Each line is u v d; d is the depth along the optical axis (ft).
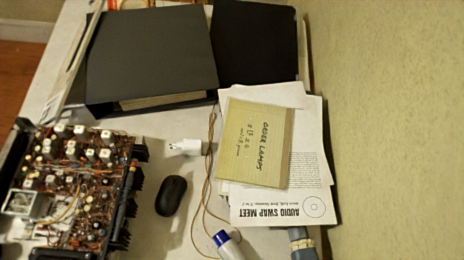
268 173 2.432
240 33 3.377
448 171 1.310
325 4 3.199
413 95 1.592
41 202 2.353
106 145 2.576
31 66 6.034
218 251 2.383
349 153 2.336
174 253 2.444
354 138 2.267
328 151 2.798
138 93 2.749
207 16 3.580
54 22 5.928
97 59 2.889
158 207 2.495
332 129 2.736
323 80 3.088
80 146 2.554
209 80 2.851
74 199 2.328
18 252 2.199
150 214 2.560
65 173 2.419
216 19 3.438
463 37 1.280
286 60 3.265
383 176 1.828
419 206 1.482
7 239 2.230
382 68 1.930
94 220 2.310
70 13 3.438
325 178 2.483
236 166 2.438
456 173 1.265
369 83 2.091
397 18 1.797
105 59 2.893
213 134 2.925
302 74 3.319
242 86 2.824
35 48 6.226
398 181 1.671
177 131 2.910
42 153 2.503
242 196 2.368
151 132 2.884
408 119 1.621
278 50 3.316
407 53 1.672
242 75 3.138
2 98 5.685
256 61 3.229
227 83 3.082
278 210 2.341
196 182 2.709
